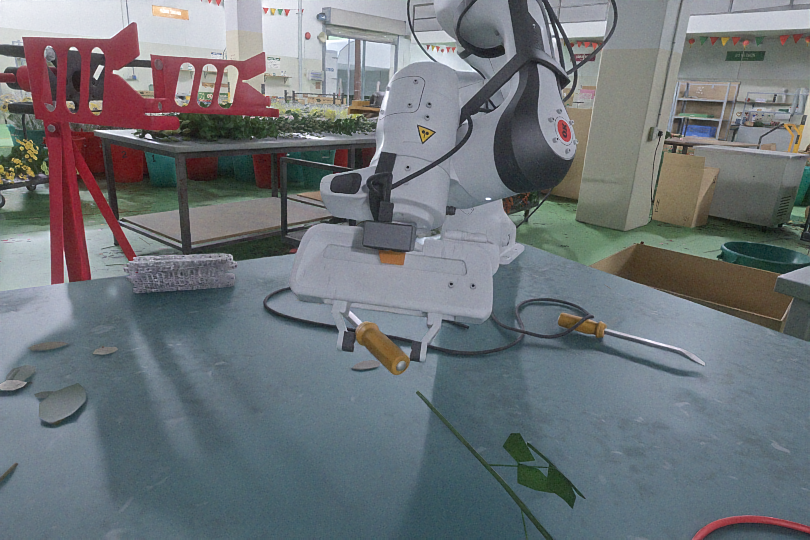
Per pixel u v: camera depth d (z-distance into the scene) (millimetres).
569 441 550
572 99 17589
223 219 3733
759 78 13761
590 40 15507
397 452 518
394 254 494
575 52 17245
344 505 448
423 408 594
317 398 601
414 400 608
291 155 6372
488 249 530
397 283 510
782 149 11438
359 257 523
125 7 12639
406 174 515
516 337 785
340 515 438
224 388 611
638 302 954
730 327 866
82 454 491
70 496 441
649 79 4527
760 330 861
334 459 504
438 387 638
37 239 3710
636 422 590
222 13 14205
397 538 418
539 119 517
